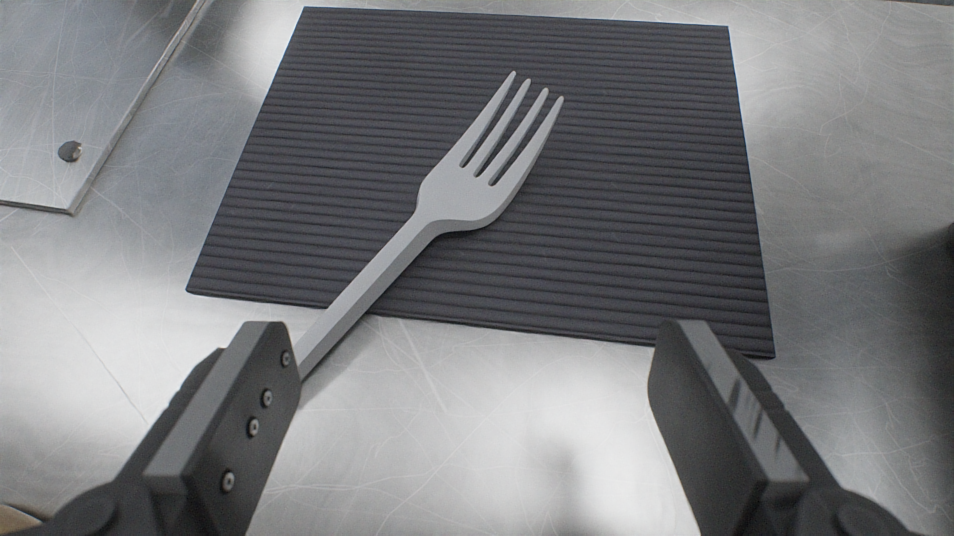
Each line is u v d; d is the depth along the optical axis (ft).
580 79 0.757
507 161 0.669
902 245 0.617
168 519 0.209
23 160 0.742
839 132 0.699
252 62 0.828
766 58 0.770
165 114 0.786
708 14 0.821
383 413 0.560
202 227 0.685
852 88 0.734
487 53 0.793
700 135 0.698
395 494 0.522
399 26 0.833
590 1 0.850
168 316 0.628
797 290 0.598
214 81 0.813
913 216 0.634
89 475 0.546
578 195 0.664
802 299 0.592
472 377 0.572
